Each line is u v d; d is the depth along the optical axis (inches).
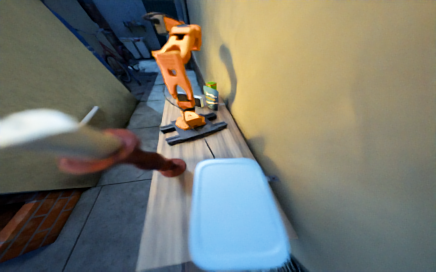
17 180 22.43
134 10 123.43
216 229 5.83
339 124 4.54
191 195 10.09
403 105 3.03
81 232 28.57
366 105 3.69
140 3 118.73
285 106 7.14
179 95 11.92
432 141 2.75
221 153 13.27
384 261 4.13
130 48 147.01
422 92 2.74
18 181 22.52
